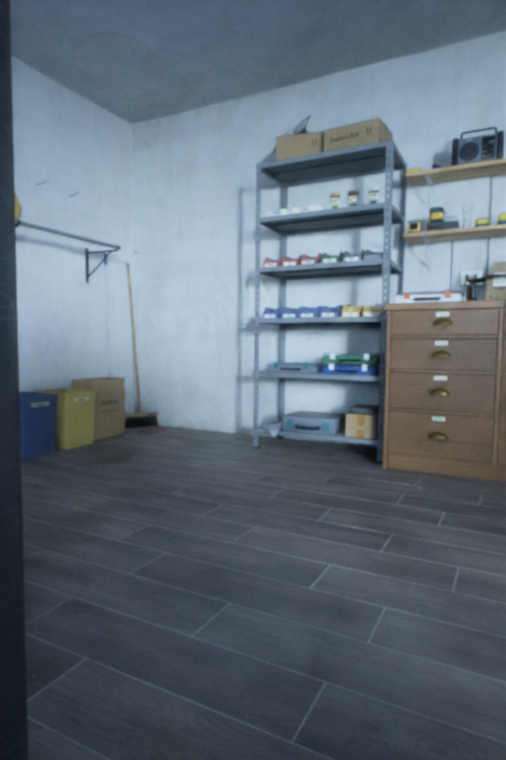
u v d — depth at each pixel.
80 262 3.694
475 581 1.436
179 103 3.713
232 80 3.398
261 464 2.823
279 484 2.419
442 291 3.073
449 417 2.577
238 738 0.854
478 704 0.941
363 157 2.998
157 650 1.098
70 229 3.598
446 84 2.987
